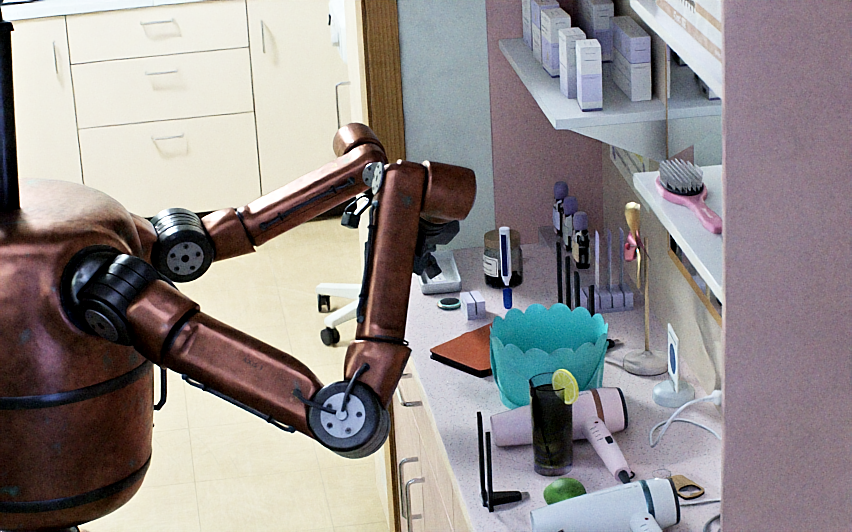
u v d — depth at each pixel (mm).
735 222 2395
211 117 6478
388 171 2954
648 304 3490
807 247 2421
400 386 3998
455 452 3275
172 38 6368
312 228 6636
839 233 2421
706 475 3157
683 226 2723
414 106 3970
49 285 2988
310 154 6571
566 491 3023
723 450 2505
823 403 2501
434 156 4012
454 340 3640
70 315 3001
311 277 6252
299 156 6568
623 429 3289
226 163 6540
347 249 6450
